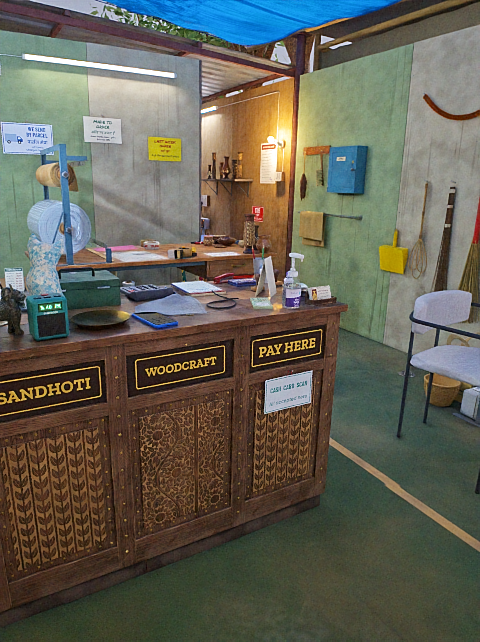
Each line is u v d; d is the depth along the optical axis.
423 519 1.866
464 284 3.217
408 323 3.733
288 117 4.710
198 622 1.398
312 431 1.799
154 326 1.352
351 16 3.720
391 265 3.765
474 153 3.076
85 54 3.557
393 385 3.154
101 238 3.976
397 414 2.747
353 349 3.844
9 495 1.260
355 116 3.939
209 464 1.580
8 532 1.291
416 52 3.350
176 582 1.543
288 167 4.813
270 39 4.586
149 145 3.973
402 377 3.292
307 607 1.458
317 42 4.649
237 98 5.476
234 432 1.596
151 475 1.475
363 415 2.728
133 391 1.378
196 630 1.372
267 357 1.598
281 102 4.777
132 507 1.466
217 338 1.467
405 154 3.554
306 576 1.579
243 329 1.508
